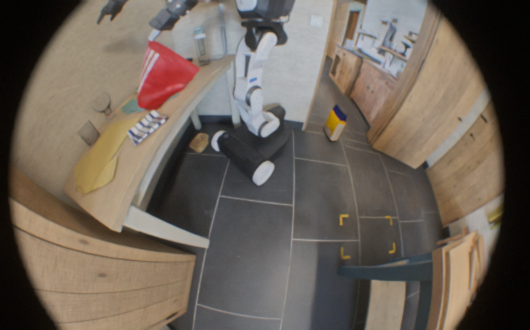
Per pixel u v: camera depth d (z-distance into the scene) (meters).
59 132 0.198
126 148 0.324
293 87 1.094
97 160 0.302
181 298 0.613
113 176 0.266
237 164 1.165
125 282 0.267
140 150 0.315
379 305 0.456
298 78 1.008
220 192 1.128
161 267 0.484
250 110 0.823
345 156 1.329
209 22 0.628
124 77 0.485
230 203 1.081
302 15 0.535
